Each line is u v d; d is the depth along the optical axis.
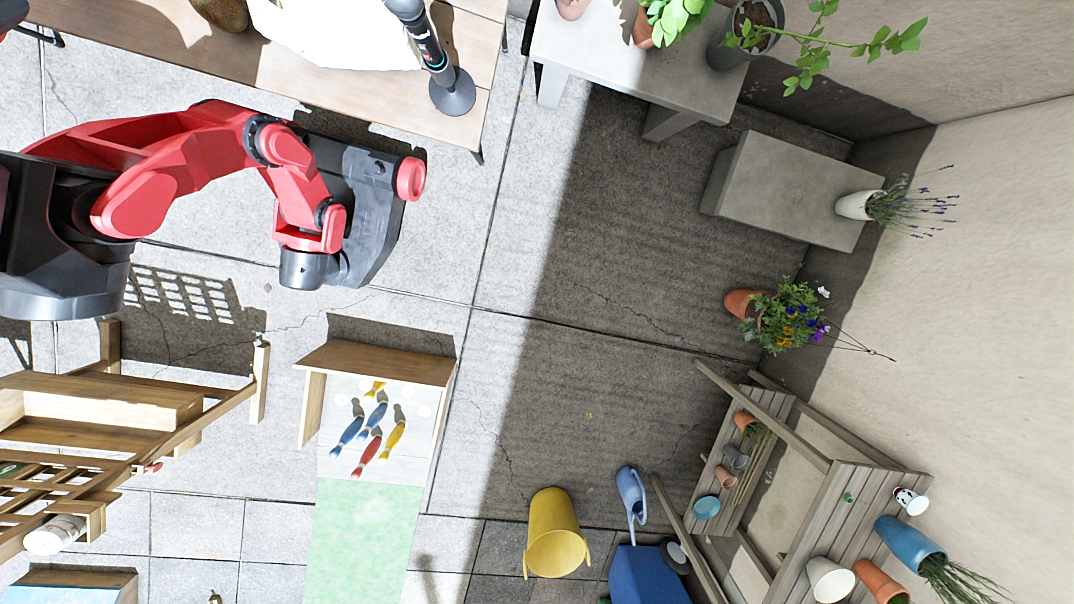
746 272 1.598
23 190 0.389
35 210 0.402
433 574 1.782
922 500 0.944
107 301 0.508
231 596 1.649
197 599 1.628
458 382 1.537
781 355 1.630
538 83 1.283
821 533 0.987
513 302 1.479
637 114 1.358
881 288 1.270
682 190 1.459
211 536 1.557
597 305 1.537
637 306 1.563
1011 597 0.828
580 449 1.715
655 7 0.691
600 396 1.655
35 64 1.076
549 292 1.490
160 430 1.139
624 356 1.619
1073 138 0.900
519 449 1.667
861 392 1.254
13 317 0.442
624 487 1.668
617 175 1.406
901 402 1.130
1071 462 0.790
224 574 1.615
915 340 1.132
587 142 1.358
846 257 1.429
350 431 1.358
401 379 1.233
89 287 0.475
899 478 0.971
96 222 0.457
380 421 1.482
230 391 1.304
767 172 1.238
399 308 1.418
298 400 1.458
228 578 1.623
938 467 1.007
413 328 1.449
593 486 1.784
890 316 1.220
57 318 0.464
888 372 1.186
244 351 1.376
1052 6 0.701
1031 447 0.851
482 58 0.594
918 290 1.156
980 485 0.918
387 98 0.590
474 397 1.565
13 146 1.118
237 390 1.319
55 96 1.101
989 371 0.951
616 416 1.696
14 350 1.264
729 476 1.389
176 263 1.266
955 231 1.096
